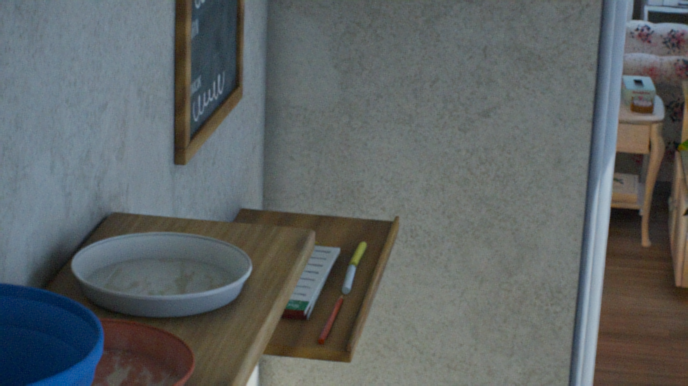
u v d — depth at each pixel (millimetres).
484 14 2176
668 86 6521
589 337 2454
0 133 1196
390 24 2200
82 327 911
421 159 2252
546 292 2284
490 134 2226
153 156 1663
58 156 1343
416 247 2293
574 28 2162
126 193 1569
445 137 2237
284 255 1411
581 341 2374
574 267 2266
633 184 6381
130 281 1329
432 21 2190
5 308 942
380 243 2040
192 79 1774
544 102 2200
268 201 2307
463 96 2215
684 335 5402
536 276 2279
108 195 1506
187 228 1469
